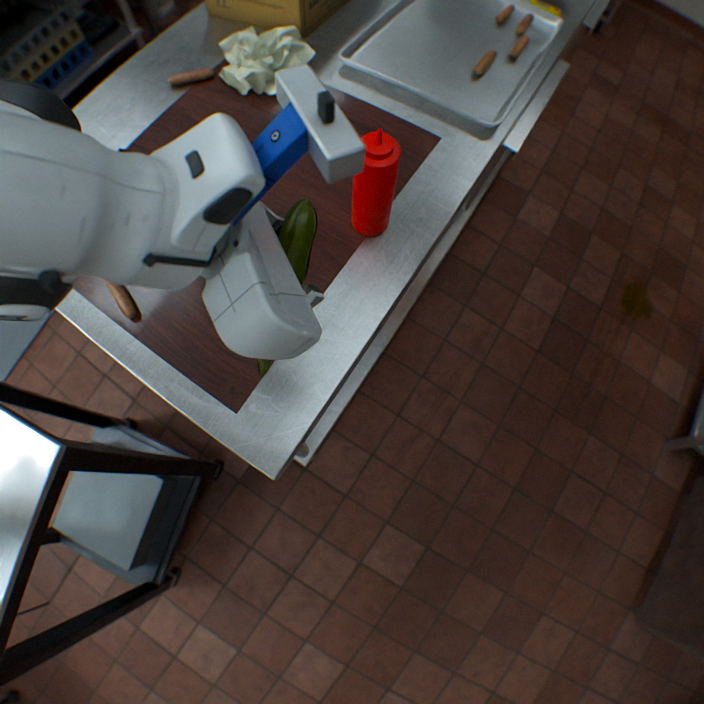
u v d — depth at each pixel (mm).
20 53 1420
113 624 1225
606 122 1888
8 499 499
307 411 557
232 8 758
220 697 1168
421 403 1468
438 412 1460
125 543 1021
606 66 2032
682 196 1769
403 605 1273
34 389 1457
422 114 708
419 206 649
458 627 1251
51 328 1532
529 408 1466
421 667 1211
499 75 745
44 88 253
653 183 1783
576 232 1681
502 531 1343
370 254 623
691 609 956
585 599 1268
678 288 1618
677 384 1494
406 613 1265
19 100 235
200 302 598
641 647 1207
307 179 660
